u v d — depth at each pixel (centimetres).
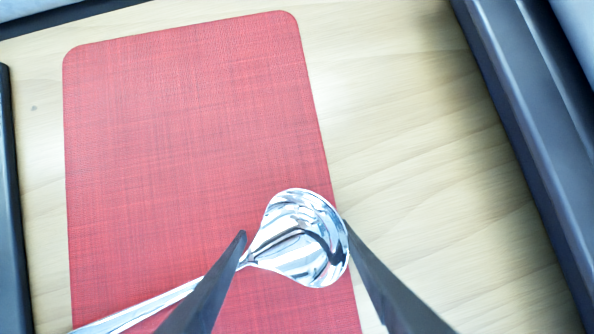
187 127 16.9
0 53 17.9
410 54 17.9
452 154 16.7
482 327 15.0
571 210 11.4
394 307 6.9
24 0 20.3
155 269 15.4
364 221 16.0
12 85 17.5
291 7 18.5
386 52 17.9
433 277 15.5
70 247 15.6
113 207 16.0
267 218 15.0
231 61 17.6
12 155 16.4
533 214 16.1
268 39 17.9
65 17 24.5
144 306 14.4
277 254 15.2
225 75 17.5
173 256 15.5
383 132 16.9
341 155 16.7
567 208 11.5
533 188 15.3
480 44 16.3
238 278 15.3
